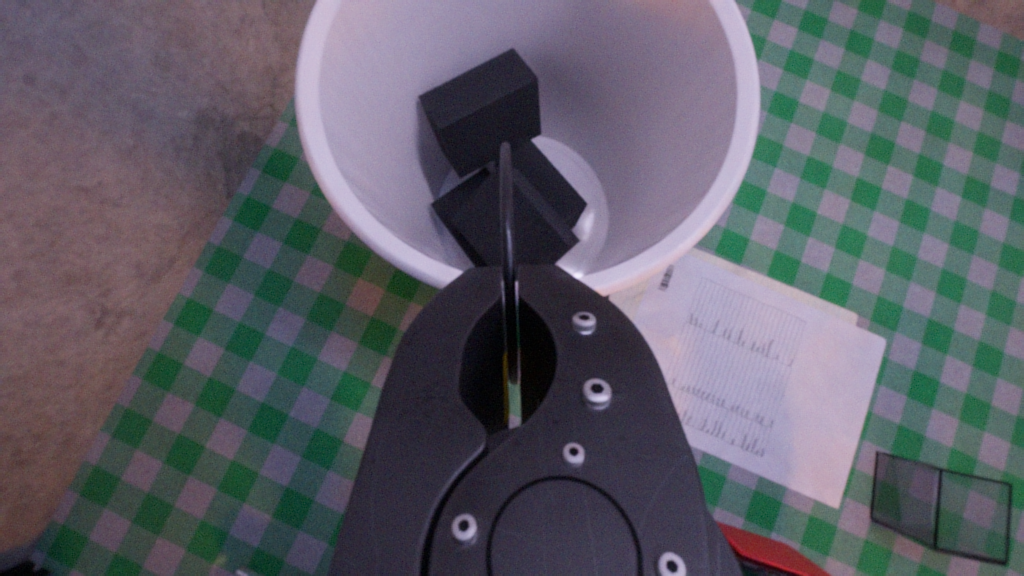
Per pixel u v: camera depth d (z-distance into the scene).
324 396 0.460
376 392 0.463
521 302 0.124
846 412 0.473
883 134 0.528
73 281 0.359
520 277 0.136
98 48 0.307
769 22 0.549
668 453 0.076
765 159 0.518
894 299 0.495
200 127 0.414
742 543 0.395
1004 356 0.488
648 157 0.377
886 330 0.489
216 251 0.482
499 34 0.360
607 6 0.316
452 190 0.450
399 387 0.089
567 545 0.063
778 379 0.475
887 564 0.449
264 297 0.475
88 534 0.432
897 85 0.540
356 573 0.061
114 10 0.306
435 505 0.069
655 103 0.344
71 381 0.395
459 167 0.403
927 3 0.561
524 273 0.139
